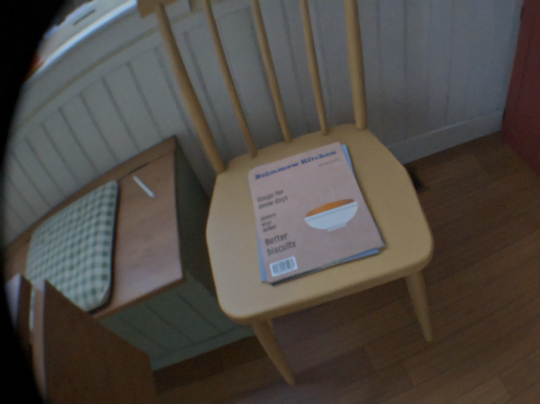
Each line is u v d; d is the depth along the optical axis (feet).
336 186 2.234
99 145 2.324
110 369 1.230
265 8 2.350
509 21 3.479
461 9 3.139
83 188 2.437
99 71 1.871
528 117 3.892
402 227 2.091
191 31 2.165
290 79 2.972
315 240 2.006
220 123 2.933
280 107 2.339
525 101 3.818
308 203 2.162
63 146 2.058
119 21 1.690
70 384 0.846
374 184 2.287
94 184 2.453
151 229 2.128
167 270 1.937
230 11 2.199
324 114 2.470
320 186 2.238
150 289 1.854
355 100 2.440
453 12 3.137
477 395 2.858
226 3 2.130
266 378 2.973
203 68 2.462
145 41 1.968
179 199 2.383
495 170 4.398
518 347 3.099
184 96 1.932
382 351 3.142
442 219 3.982
